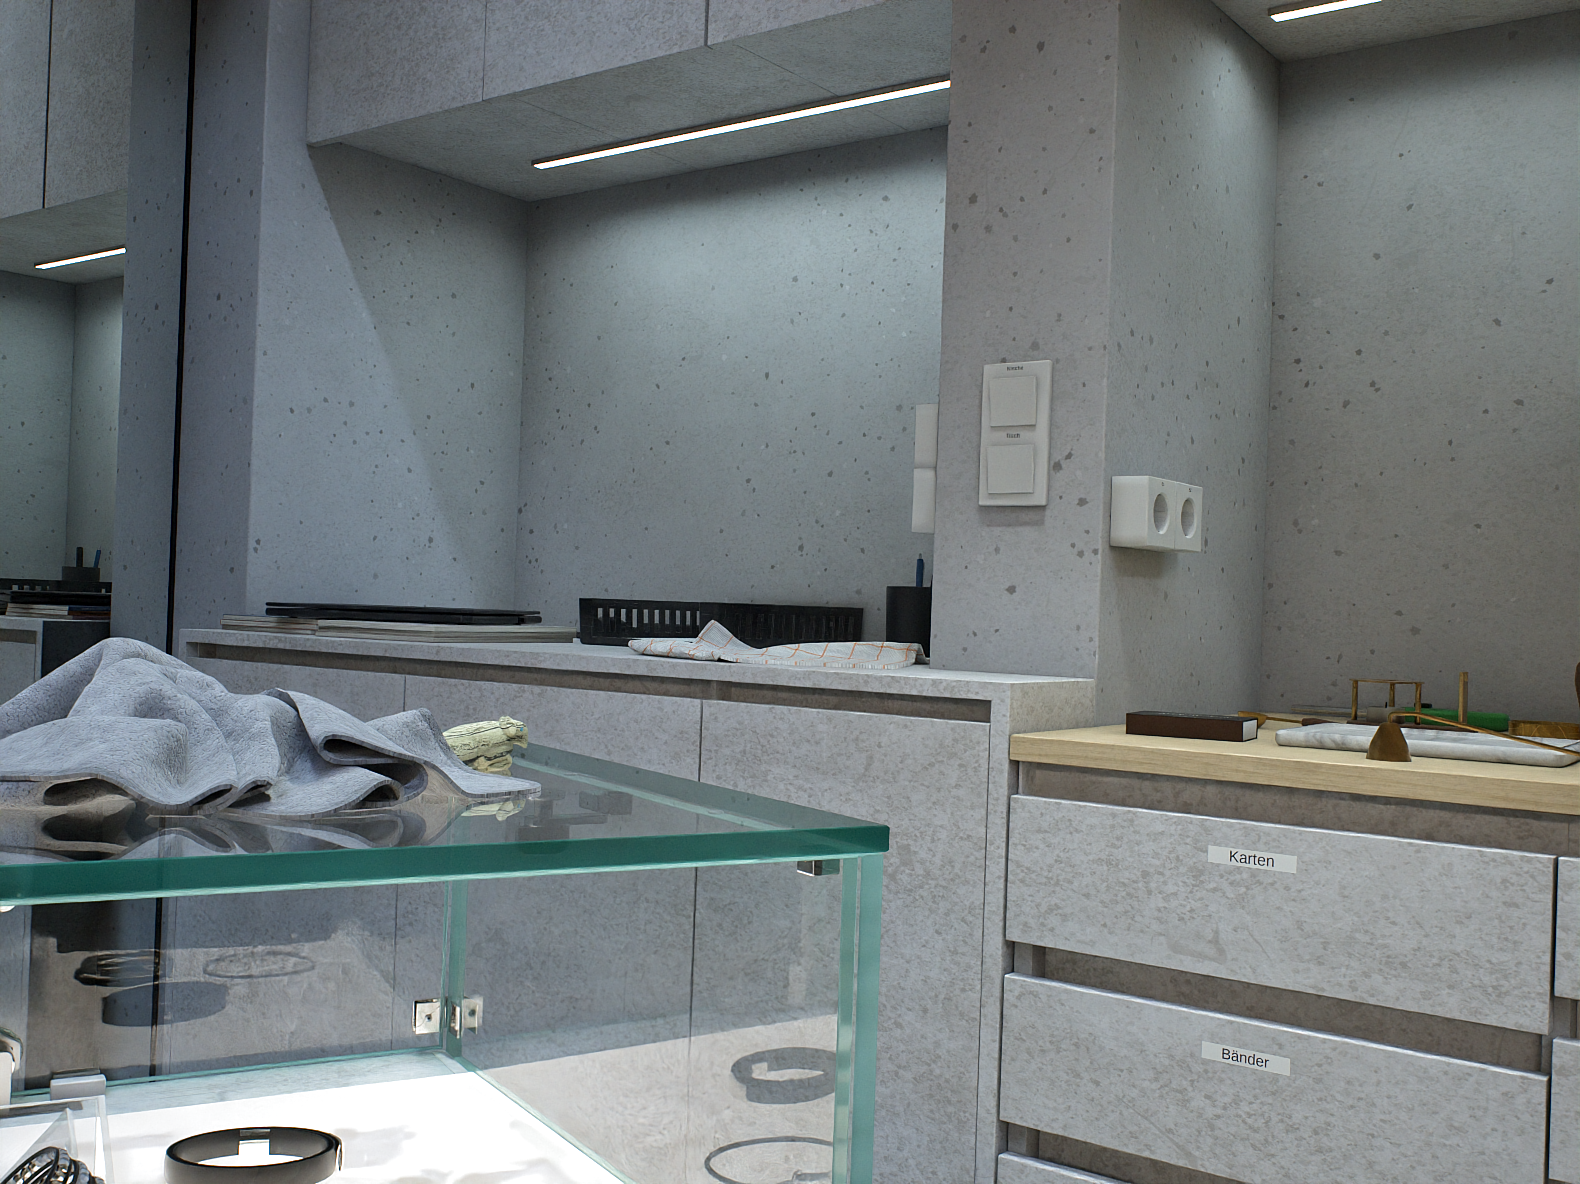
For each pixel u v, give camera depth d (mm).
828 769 1544
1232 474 1855
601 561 2633
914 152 2279
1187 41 1718
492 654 1840
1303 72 1937
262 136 2334
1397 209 1864
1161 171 1670
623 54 1986
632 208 2614
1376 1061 1221
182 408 2441
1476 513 1801
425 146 2443
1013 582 1630
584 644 2156
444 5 2200
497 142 2408
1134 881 1347
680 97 2163
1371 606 1869
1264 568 1948
